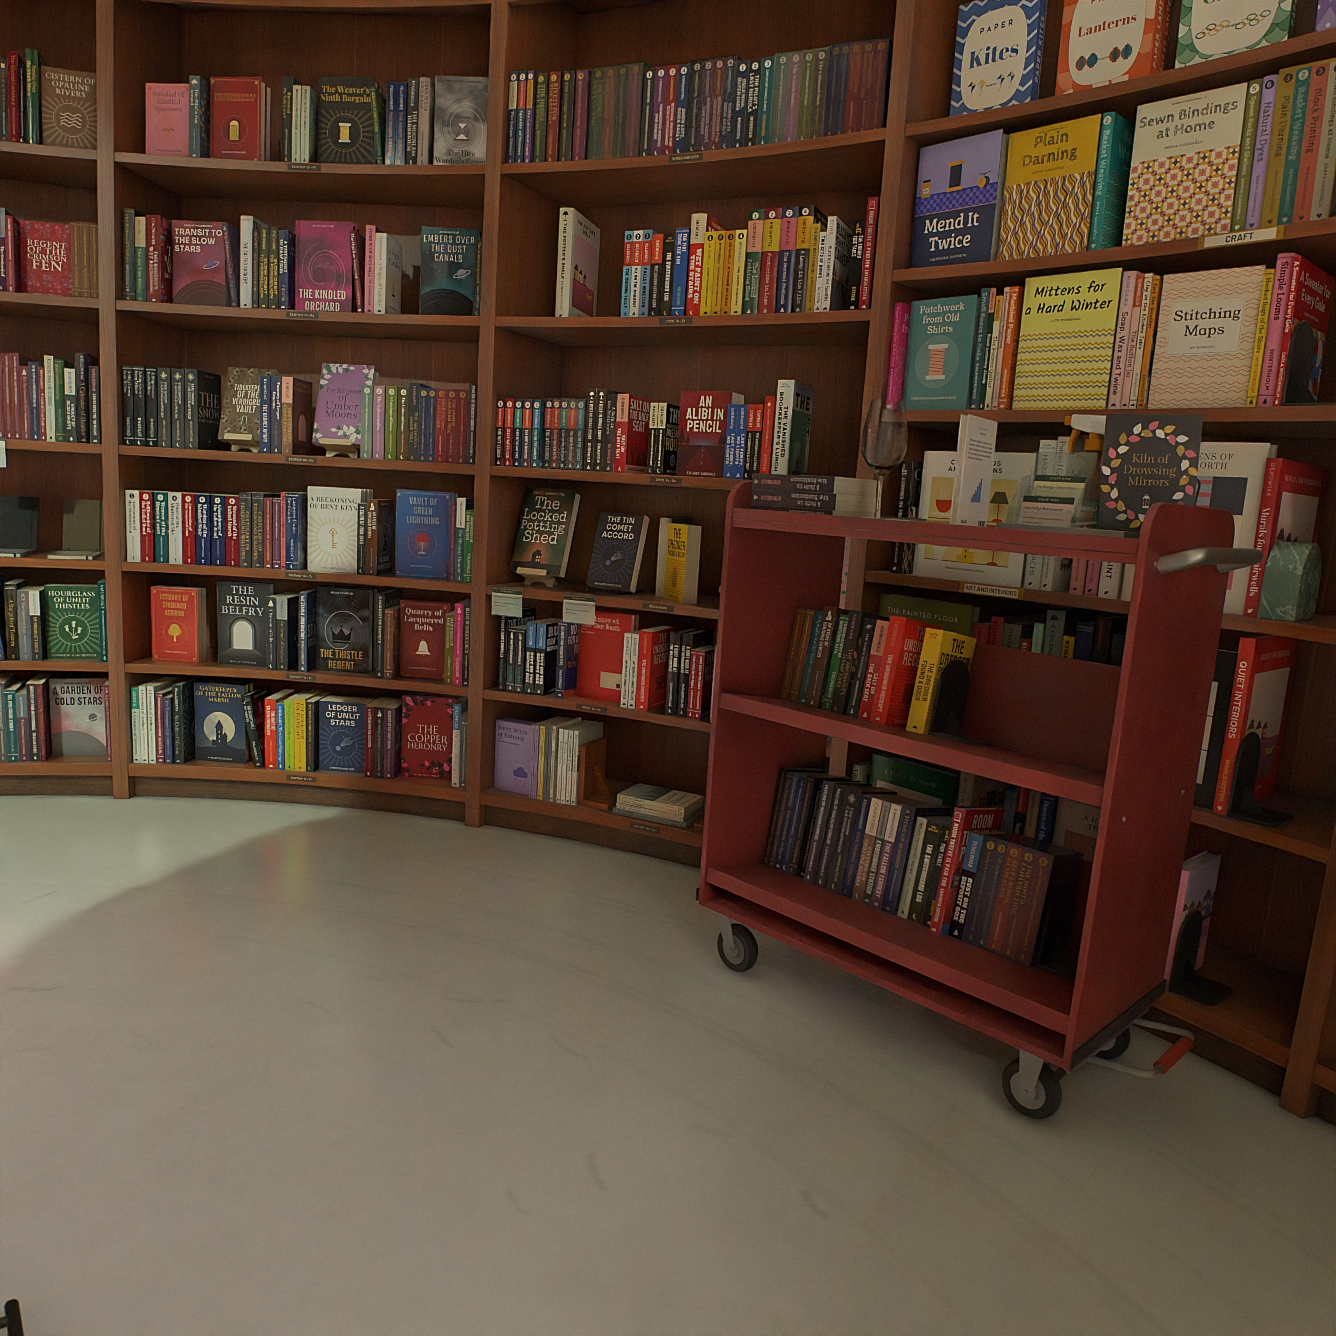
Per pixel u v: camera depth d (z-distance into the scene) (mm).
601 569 2754
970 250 2078
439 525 2807
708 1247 1308
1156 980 1760
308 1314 1156
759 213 2346
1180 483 1553
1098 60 1907
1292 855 1970
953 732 1920
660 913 2359
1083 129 1894
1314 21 1827
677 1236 1324
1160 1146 1573
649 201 2735
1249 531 1735
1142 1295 1259
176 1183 1355
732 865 2130
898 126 2123
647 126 2439
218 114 2647
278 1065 1650
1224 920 2076
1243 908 2046
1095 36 1907
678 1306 1206
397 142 2612
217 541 2821
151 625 2968
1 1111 1474
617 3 2692
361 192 2801
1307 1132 1625
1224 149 1713
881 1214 1388
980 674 1963
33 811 2749
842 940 1934
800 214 2295
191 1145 1436
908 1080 1725
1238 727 1759
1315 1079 1647
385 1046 1730
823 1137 1555
